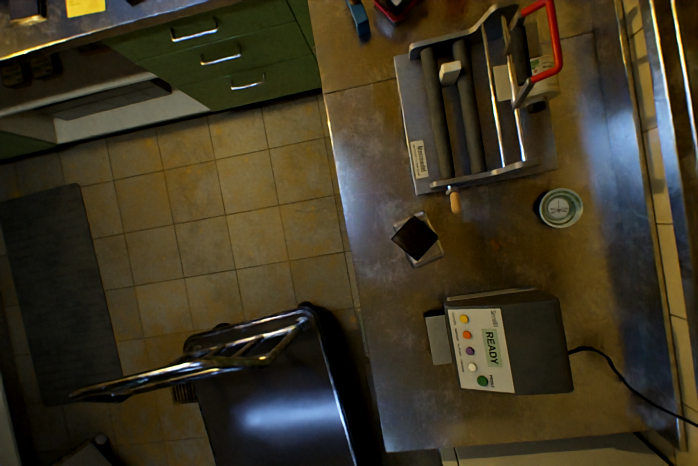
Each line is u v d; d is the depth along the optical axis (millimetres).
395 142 908
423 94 842
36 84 1521
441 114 793
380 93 907
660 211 746
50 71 1466
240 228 1875
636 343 860
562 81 853
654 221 761
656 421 847
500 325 753
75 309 2014
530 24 806
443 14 880
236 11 1037
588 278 866
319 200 1814
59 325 2032
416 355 927
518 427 903
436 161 845
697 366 419
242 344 1522
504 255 888
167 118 1761
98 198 1970
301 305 1703
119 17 987
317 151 1803
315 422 1567
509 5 687
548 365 734
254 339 1441
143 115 1776
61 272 2014
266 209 1852
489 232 890
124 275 1972
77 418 2053
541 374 738
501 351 758
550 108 859
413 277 919
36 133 1735
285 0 1026
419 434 936
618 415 872
